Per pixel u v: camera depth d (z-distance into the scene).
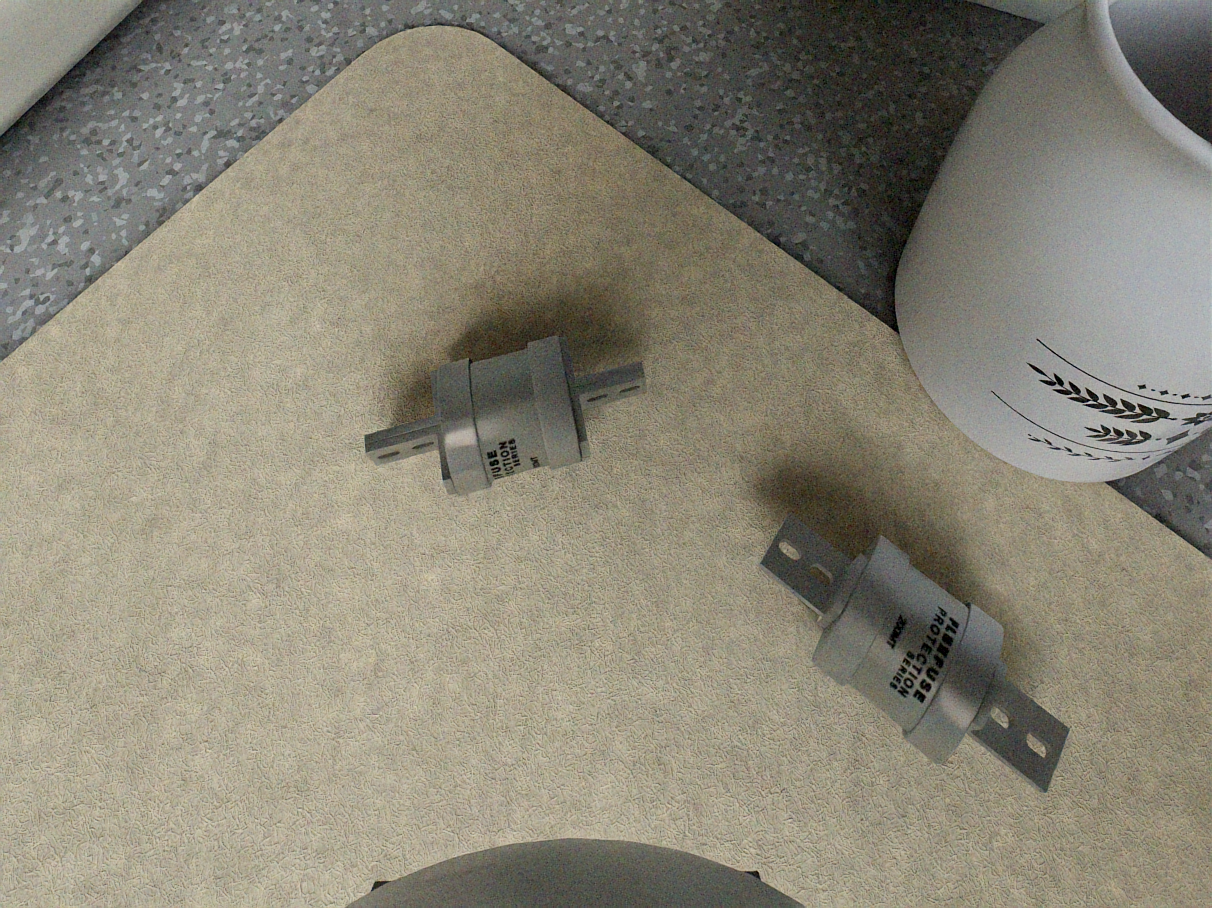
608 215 0.283
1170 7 0.214
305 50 0.322
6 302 0.271
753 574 0.229
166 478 0.241
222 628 0.222
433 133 0.300
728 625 0.223
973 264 0.210
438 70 0.313
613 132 0.300
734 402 0.252
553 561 0.230
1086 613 0.224
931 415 0.250
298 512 0.236
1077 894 0.195
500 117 0.303
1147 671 0.218
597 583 0.228
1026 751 0.196
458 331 0.263
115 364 0.257
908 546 0.232
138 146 0.300
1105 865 0.198
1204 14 0.213
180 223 0.281
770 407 0.251
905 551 0.232
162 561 0.230
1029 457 0.234
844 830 0.201
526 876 0.086
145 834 0.200
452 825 0.201
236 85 0.314
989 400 0.227
